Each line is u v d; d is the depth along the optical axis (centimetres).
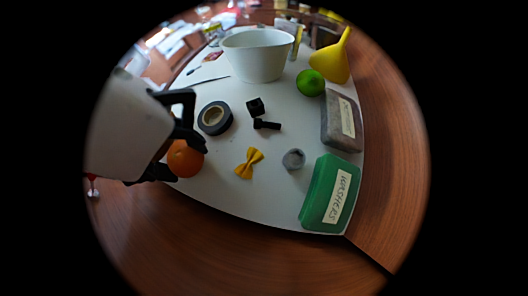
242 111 16.5
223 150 16.4
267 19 15.2
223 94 17.1
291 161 14.0
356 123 11.7
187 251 7.8
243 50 8.4
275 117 16.0
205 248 9.6
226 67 17.7
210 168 16.4
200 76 18.2
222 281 5.8
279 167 15.6
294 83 16.1
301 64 16.3
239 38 10.1
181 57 128.5
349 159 14.6
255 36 10.2
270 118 16.1
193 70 18.3
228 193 16.0
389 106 5.9
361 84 11.9
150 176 9.2
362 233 9.4
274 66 12.1
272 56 9.7
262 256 11.1
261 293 5.1
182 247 8.0
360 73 10.7
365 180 12.7
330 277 6.5
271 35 9.4
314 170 14.5
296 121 15.7
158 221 9.6
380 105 8.1
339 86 15.3
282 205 15.3
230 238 13.5
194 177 16.6
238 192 15.9
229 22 49.9
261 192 15.6
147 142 5.6
